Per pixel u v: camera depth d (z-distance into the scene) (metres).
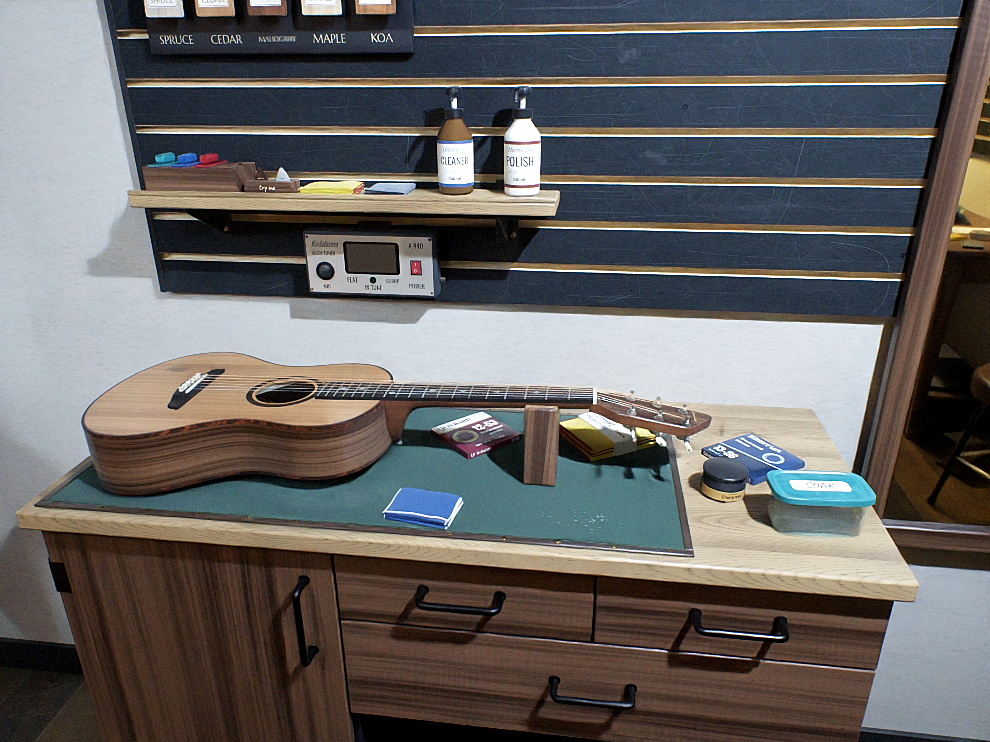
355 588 1.053
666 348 1.348
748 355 1.332
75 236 1.425
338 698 1.145
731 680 1.023
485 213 1.146
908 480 1.348
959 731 1.596
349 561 1.035
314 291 1.330
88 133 1.340
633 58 1.150
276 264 1.369
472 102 1.208
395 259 1.284
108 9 1.230
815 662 0.991
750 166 1.188
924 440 1.314
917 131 1.148
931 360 1.256
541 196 1.185
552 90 1.184
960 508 1.356
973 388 1.265
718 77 1.156
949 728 1.597
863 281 1.234
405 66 1.201
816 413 1.357
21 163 1.381
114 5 1.227
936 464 1.328
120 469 1.055
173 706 1.204
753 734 1.056
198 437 1.065
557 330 1.364
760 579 0.926
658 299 1.295
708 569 0.931
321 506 1.056
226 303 1.437
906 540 1.381
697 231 1.240
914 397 1.285
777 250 1.234
